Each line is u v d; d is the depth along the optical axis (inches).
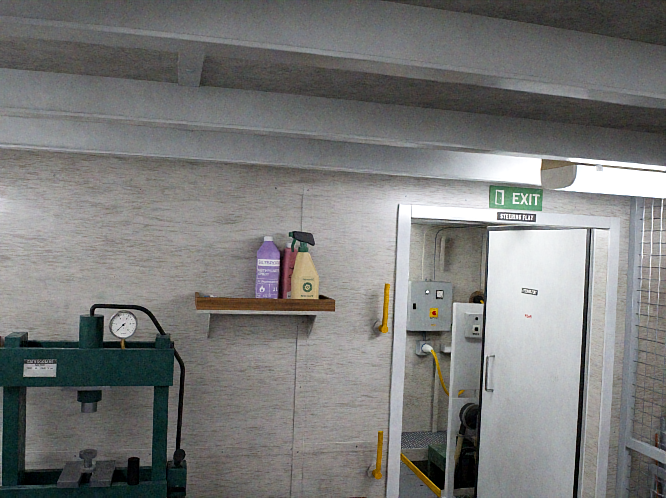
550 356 117.21
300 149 67.39
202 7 26.22
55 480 73.81
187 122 44.46
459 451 170.11
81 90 43.41
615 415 101.24
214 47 26.20
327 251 88.71
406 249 91.18
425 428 234.79
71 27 24.18
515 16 29.33
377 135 48.88
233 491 85.77
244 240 85.77
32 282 79.05
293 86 44.79
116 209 81.54
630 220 101.10
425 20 28.74
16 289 78.57
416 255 233.12
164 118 44.85
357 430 90.15
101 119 43.64
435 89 43.92
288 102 47.09
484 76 28.93
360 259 89.94
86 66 41.18
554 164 64.53
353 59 27.19
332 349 89.07
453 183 93.43
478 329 169.58
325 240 88.62
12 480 68.92
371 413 90.64
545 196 97.38
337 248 89.07
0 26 24.13
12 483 68.92
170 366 72.12
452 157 71.83
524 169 74.18
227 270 85.25
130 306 74.16
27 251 78.86
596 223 99.25
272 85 44.73
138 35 24.90
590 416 102.63
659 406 103.47
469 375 171.75
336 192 88.82
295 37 27.23
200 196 84.22
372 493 90.84
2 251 78.10
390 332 91.22
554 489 113.71
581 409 107.04
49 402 79.70
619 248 100.97
